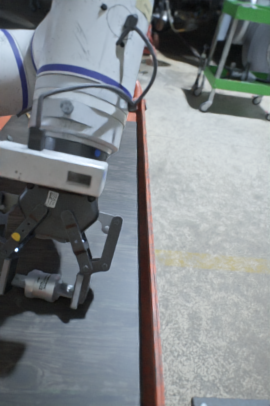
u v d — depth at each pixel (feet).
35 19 16.288
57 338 0.920
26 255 1.144
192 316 3.701
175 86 10.612
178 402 2.954
